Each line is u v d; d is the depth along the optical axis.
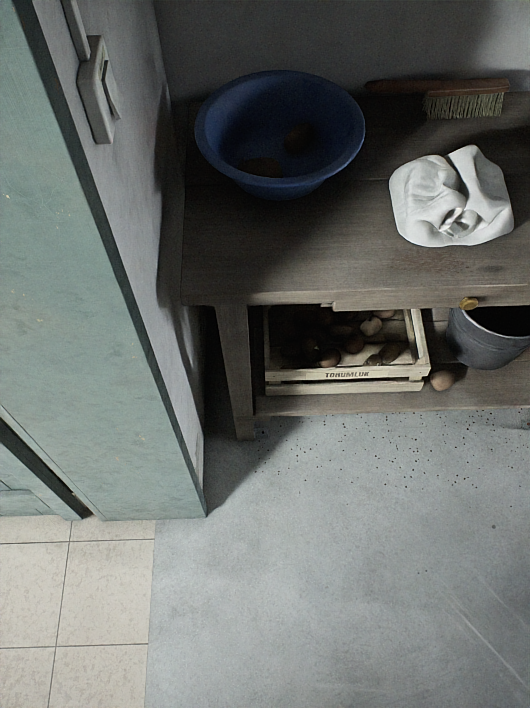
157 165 1.083
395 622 1.487
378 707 1.398
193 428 1.492
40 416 1.027
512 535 1.585
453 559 1.558
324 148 1.161
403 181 1.081
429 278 1.016
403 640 1.466
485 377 1.593
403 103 1.237
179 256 1.337
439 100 1.198
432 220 1.001
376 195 1.112
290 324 1.634
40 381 0.917
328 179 1.135
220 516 1.625
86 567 1.566
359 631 1.478
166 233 1.162
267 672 1.438
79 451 1.172
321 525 1.607
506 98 1.238
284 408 1.560
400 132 1.194
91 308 0.752
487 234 1.038
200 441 1.641
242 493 1.655
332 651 1.458
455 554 1.564
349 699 1.407
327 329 1.662
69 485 1.351
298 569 1.553
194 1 1.094
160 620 1.499
